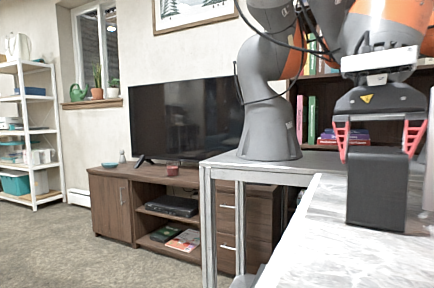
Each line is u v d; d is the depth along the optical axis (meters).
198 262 1.530
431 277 0.224
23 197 2.550
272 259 0.260
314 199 0.439
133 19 2.029
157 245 1.647
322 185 0.527
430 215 0.360
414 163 0.728
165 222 2.002
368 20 0.409
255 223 1.262
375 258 0.254
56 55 2.555
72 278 1.417
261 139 0.824
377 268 0.238
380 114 0.368
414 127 0.347
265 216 1.232
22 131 2.396
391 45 0.377
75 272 1.472
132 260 1.589
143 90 1.812
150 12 1.941
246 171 0.765
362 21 0.419
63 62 2.567
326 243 0.286
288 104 0.848
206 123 1.598
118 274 1.446
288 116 0.838
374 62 0.346
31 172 2.418
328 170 0.665
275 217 1.269
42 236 1.941
